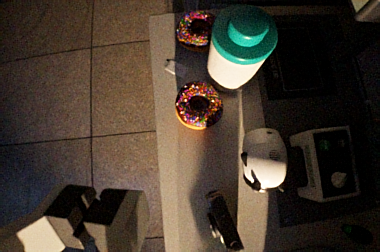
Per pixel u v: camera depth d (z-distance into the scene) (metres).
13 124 1.413
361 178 0.345
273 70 0.483
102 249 0.069
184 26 0.469
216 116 0.433
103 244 0.067
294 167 0.399
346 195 0.349
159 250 1.245
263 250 0.418
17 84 1.471
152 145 1.366
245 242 0.422
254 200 0.438
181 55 0.503
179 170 0.453
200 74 0.493
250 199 0.439
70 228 0.066
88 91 1.445
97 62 1.485
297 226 0.425
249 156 0.388
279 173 0.363
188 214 0.436
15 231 0.058
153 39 0.513
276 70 0.483
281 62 0.486
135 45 1.503
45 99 1.442
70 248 1.252
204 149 0.460
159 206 1.295
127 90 1.440
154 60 0.502
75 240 0.070
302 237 0.421
